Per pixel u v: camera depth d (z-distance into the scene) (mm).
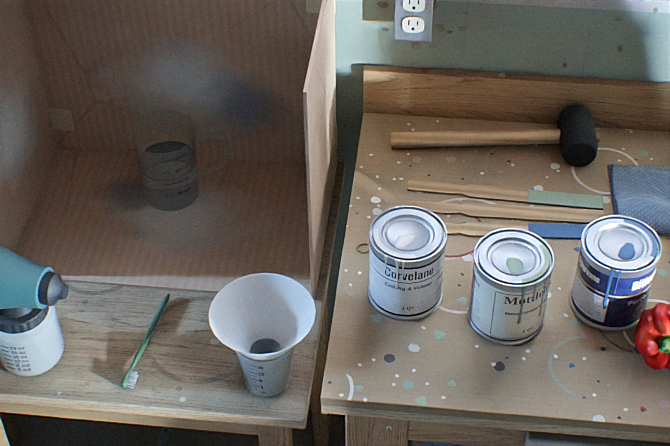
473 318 1638
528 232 1609
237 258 1911
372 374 1595
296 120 1998
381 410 1575
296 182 2037
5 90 1836
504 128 1952
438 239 1601
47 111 2037
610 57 1873
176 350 1783
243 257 1912
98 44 1930
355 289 1705
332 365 1607
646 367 1596
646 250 1587
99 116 2044
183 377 1746
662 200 1808
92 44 1932
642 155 1900
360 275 1724
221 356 1773
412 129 1954
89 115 2045
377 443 1682
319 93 1705
